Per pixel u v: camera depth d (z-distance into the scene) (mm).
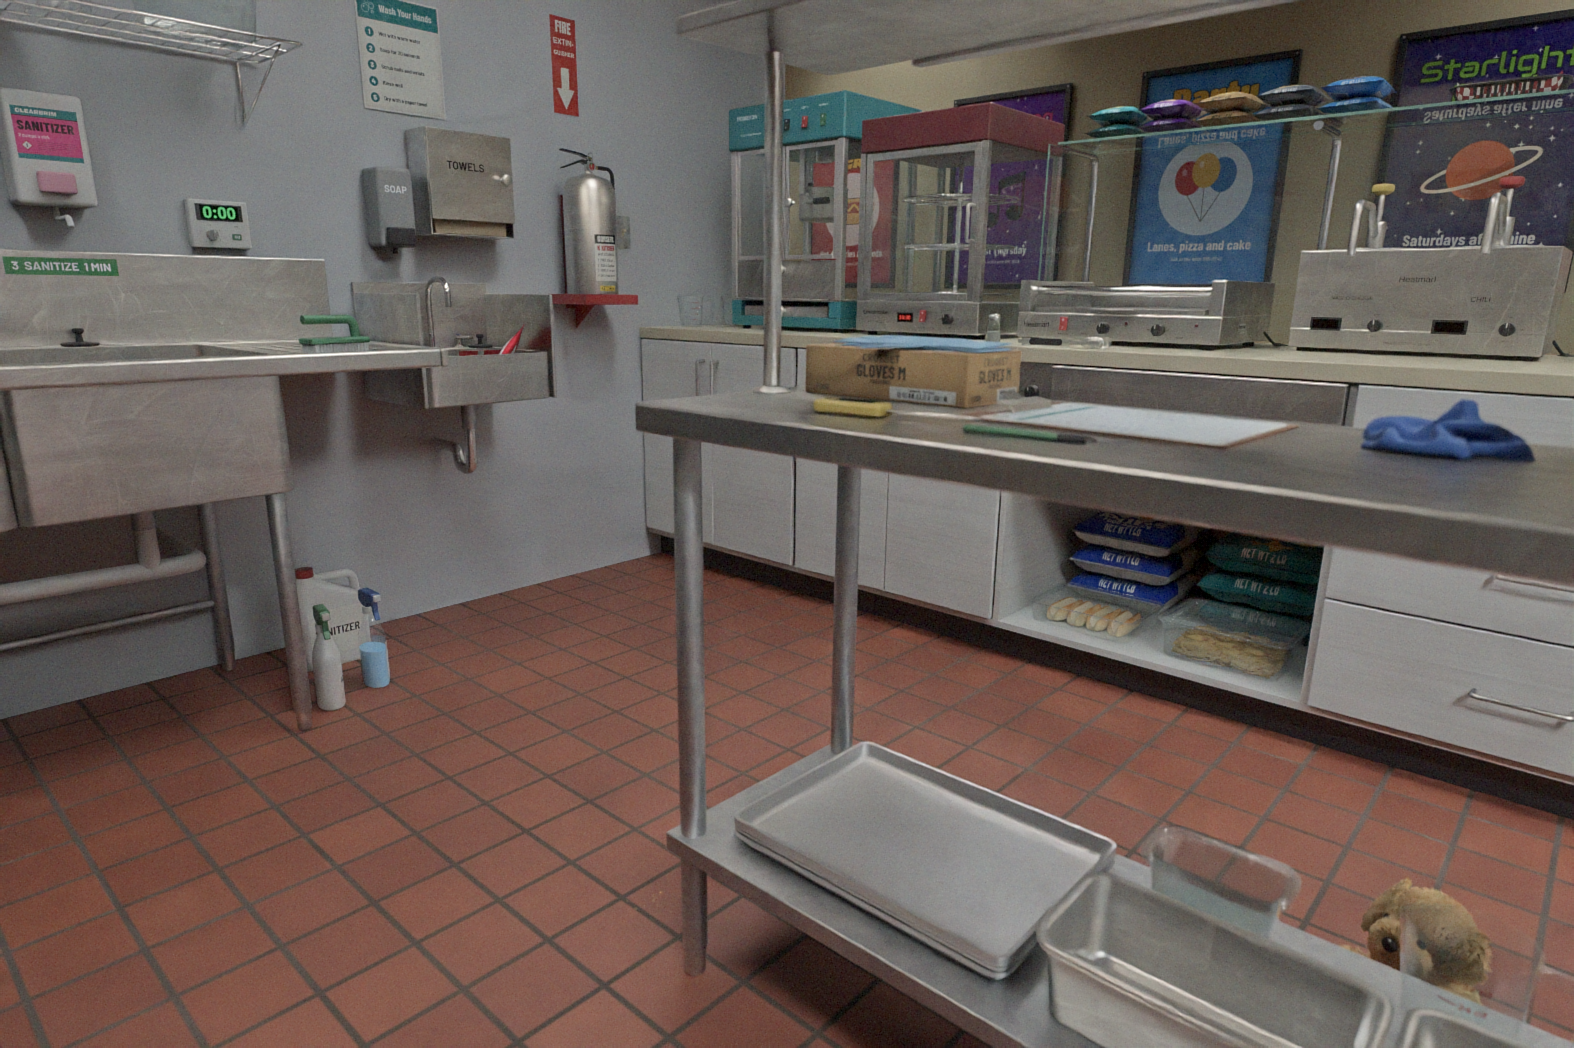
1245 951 1027
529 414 3243
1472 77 3435
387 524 2933
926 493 2770
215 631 2562
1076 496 837
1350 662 2078
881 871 1275
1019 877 1265
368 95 2663
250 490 2047
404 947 1513
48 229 2193
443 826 1854
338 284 2697
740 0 1094
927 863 1294
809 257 3170
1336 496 700
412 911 1601
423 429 2966
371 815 1890
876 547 2936
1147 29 4169
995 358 1239
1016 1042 1021
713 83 3589
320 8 2537
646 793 1984
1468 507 667
